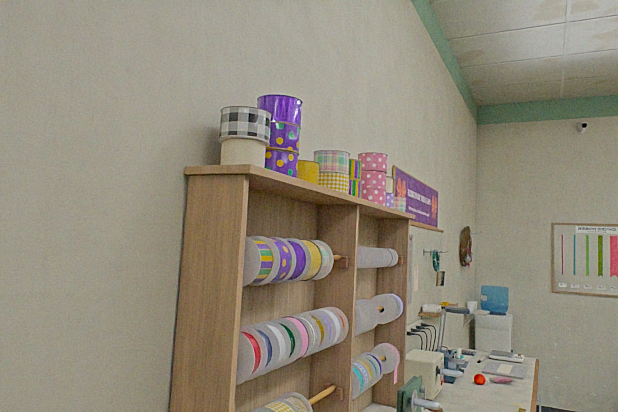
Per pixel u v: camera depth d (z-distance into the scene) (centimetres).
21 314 69.6
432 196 311.1
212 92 109.3
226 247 94.1
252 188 119.6
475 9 319.7
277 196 132.6
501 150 509.5
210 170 96.8
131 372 87.8
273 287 130.5
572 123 482.4
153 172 92.9
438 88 337.7
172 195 97.5
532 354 473.1
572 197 474.3
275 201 131.6
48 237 73.3
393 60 238.5
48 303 73.3
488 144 516.2
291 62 143.1
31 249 70.9
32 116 71.2
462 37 361.2
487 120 519.7
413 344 266.1
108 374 83.2
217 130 110.9
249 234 120.1
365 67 201.5
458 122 414.0
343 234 151.1
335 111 172.7
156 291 93.4
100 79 82.0
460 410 199.1
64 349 75.7
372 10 210.0
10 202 68.2
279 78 136.7
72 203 77.1
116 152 84.9
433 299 313.2
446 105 364.5
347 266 147.9
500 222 501.3
